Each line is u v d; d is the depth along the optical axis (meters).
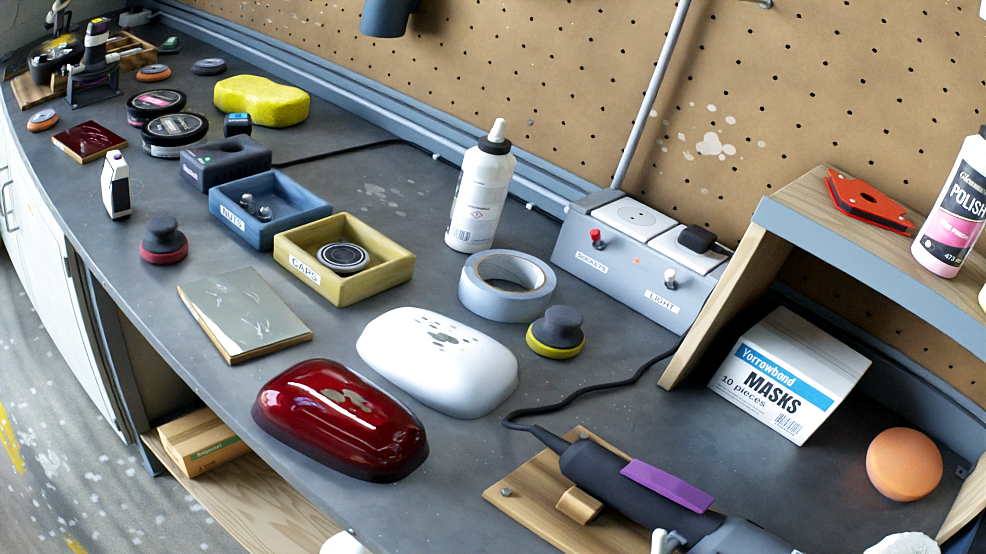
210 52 1.497
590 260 0.942
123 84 1.285
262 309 0.782
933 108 0.645
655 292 0.896
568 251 0.961
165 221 0.822
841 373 0.738
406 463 0.635
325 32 1.244
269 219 0.914
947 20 0.560
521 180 1.086
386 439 0.624
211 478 1.296
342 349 0.773
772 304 0.911
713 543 0.539
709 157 0.877
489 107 1.075
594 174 1.005
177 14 1.609
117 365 1.185
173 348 0.717
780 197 0.648
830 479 0.716
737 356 0.779
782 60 0.752
